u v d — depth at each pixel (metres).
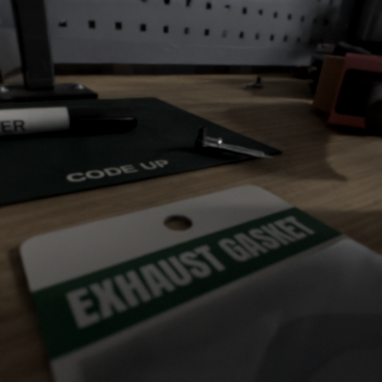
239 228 0.122
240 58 0.570
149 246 0.108
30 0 0.280
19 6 0.278
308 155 0.212
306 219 0.132
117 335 0.077
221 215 0.130
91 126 0.212
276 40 0.596
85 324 0.079
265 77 0.601
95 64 0.493
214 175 0.172
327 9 0.631
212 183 0.163
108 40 0.438
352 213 0.144
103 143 0.200
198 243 0.112
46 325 0.078
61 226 0.119
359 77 0.251
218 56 0.543
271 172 0.181
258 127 0.269
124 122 0.217
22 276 0.095
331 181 0.175
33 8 0.284
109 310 0.083
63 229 0.114
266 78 0.588
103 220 0.121
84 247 0.106
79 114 0.206
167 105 0.314
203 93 0.401
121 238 0.111
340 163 0.202
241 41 0.555
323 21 0.640
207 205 0.137
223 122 0.277
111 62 0.452
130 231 0.116
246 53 0.572
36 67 0.306
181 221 0.128
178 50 0.499
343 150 0.227
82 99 0.319
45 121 0.198
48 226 0.119
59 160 0.170
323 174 0.183
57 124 0.201
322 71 0.314
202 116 0.292
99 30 0.426
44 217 0.124
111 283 0.092
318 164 0.198
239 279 0.097
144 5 0.442
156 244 0.110
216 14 0.507
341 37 0.690
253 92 0.433
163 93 0.382
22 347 0.074
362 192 0.165
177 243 0.111
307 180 0.174
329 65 0.300
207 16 0.500
